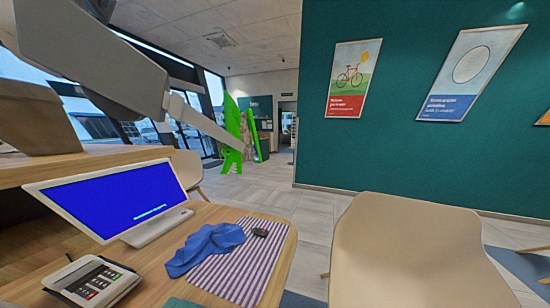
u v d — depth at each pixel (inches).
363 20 46.89
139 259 13.58
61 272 9.71
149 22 88.84
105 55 3.60
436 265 21.52
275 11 82.13
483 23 39.51
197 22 90.44
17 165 11.85
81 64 3.45
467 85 47.90
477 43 41.85
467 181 66.03
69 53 3.27
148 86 4.39
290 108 324.83
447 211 18.92
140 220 15.75
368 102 60.72
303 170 92.54
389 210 22.34
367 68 53.92
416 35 45.19
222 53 130.84
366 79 56.03
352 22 47.96
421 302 20.09
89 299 8.75
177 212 19.98
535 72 41.46
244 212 21.52
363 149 73.29
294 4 77.01
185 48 120.78
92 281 9.74
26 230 17.07
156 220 17.80
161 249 14.80
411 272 23.61
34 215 19.24
